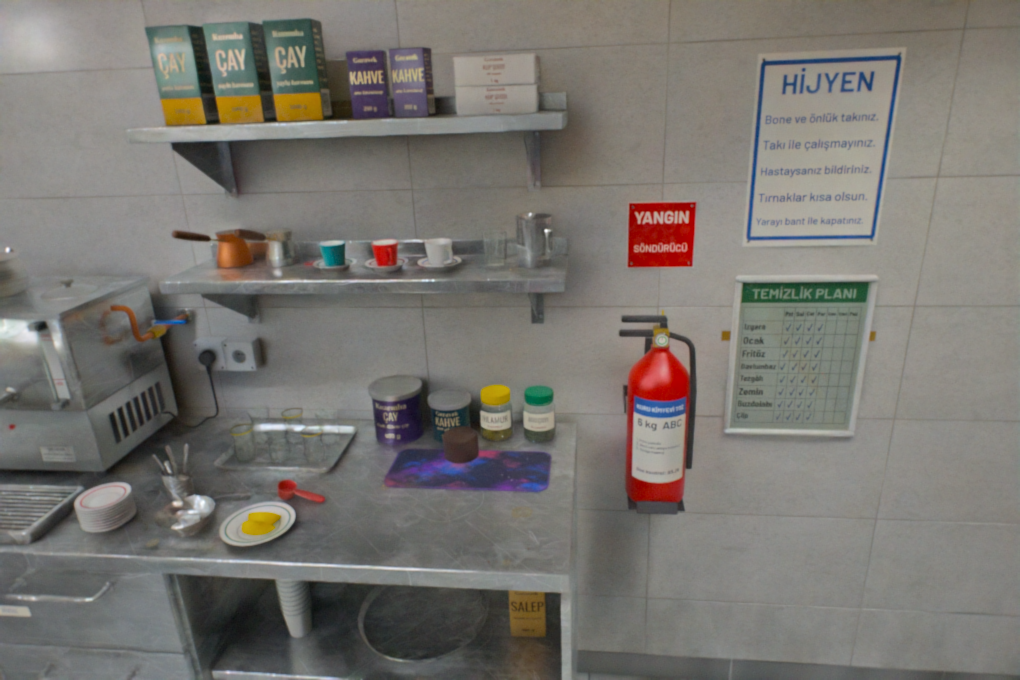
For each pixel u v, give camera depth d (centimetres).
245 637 160.5
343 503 146.7
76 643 145.6
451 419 167.9
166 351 186.3
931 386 165.5
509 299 169.8
